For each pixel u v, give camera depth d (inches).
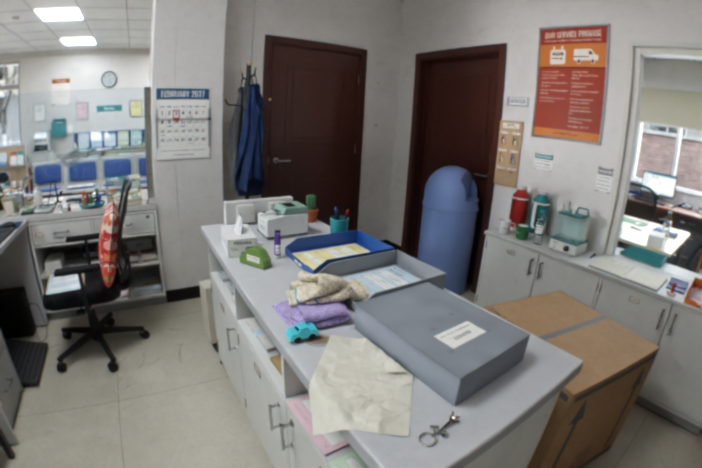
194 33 86.07
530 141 96.25
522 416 24.59
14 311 69.26
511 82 98.51
